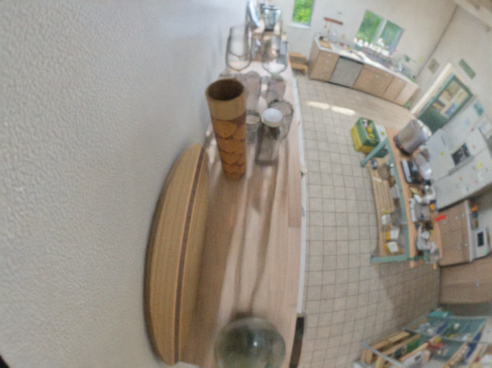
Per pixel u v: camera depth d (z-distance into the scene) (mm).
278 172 541
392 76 2782
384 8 1761
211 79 557
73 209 113
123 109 179
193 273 377
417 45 2133
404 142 1607
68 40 63
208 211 485
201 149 444
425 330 1028
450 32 1133
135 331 177
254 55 1435
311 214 2312
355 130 2774
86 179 132
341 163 2661
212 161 550
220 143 356
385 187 2268
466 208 1399
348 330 1597
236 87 289
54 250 81
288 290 401
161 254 277
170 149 340
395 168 1780
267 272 422
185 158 371
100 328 108
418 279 1797
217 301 384
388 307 1675
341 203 2383
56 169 91
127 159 205
